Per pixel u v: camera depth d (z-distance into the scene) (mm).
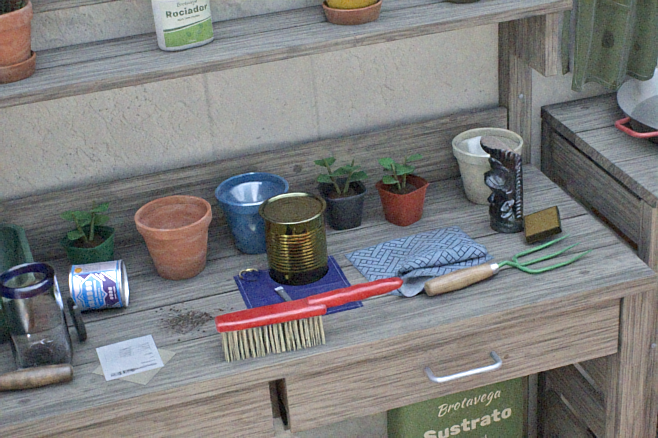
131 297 1836
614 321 1827
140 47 1822
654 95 2170
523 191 2065
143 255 1957
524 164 2166
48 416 1573
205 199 2001
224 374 1630
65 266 1943
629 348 1857
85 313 1803
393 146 2065
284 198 1853
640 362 1878
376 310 1749
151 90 1943
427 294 1768
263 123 2031
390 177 1970
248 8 1930
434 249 1874
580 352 1835
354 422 2391
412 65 2067
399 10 1891
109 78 1710
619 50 2079
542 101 2181
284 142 2059
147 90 1940
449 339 1745
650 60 2111
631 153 1966
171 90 1953
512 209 1919
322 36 1803
